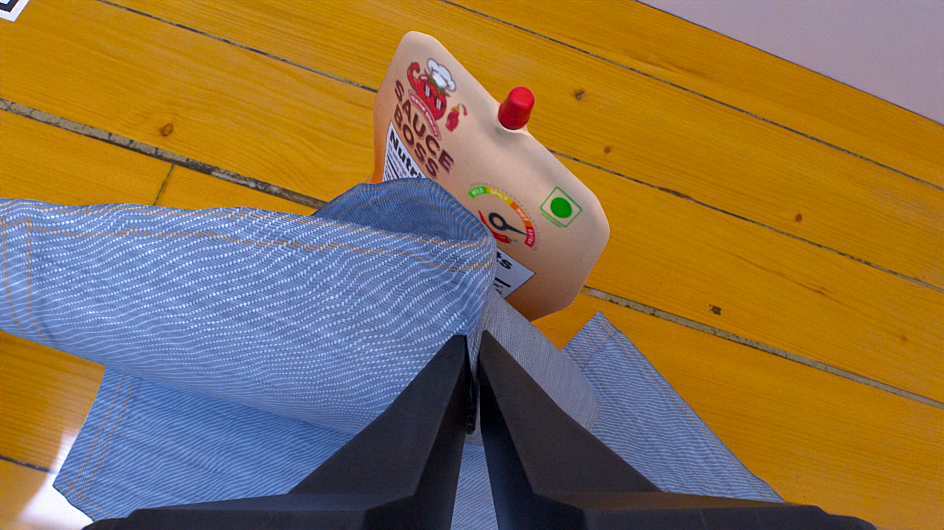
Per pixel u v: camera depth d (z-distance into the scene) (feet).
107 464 0.882
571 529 0.178
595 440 0.266
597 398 1.118
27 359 0.949
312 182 1.148
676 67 1.437
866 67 1.475
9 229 0.393
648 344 1.186
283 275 0.393
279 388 0.448
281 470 0.940
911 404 1.271
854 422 1.227
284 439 0.937
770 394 1.207
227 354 0.431
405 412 0.294
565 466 0.247
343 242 0.382
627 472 0.242
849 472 1.188
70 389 0.949
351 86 1.234
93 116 1.100
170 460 0.908
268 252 0.389
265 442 0.935
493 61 1.329
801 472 1.166
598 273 1.213
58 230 0.389
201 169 1.111
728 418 1.171
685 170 1.342
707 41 1.487
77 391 0.950
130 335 0.436
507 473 0.291
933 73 1.433
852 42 1.417
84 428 0.887
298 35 1.247
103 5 1.177
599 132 1.326
